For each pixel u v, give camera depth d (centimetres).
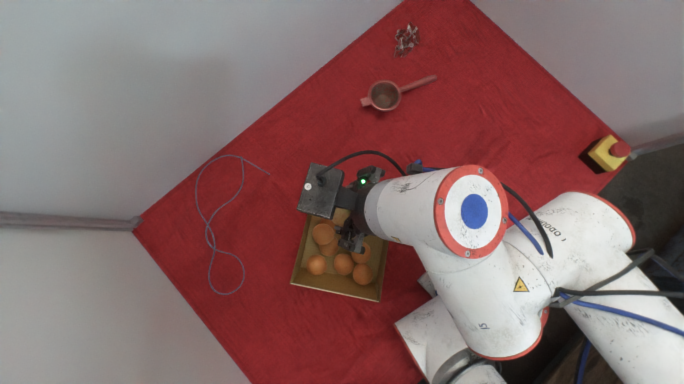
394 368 67.4
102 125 45.4
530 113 78.6
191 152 67.4
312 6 58.5
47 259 47.0
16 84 33.4
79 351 40.5
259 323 68.6
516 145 77.0
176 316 62.3
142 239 71.4
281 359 67.4
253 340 68.0
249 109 70.7
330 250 66.3
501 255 25.3
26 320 37.9
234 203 73.2
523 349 25.8
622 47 63.4
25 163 41.3
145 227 71.9
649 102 66.7
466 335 28.1
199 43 46.4
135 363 46.2
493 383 40.8
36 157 41.8
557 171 76.0
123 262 61.1
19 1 28.4
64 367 37.5
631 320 24.4
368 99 74.1
